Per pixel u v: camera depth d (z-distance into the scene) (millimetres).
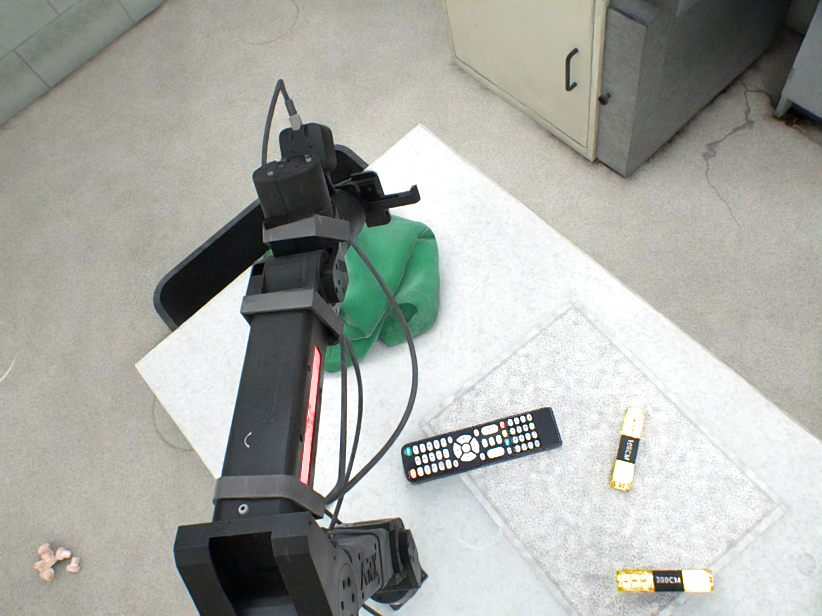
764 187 1879
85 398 2012
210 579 420
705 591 732
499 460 816
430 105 2221
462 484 836
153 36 2620
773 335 1709
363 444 881
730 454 789
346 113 2275
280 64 2427
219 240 1393
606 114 1809
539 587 773
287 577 415
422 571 794
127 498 1856
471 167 1027
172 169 2319
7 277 2261
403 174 1045
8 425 2024
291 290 553
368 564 592
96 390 2016
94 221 2289
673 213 1899
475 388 879
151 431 1926
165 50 2573
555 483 812
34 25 2425
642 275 1841
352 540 606
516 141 2099
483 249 965
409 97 2252
